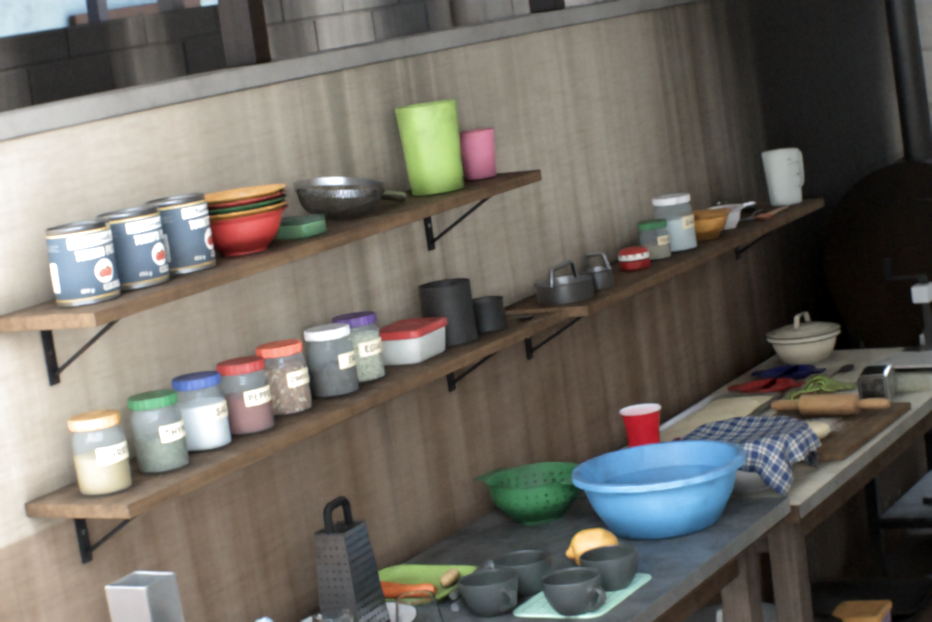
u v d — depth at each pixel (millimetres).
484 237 4500
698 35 5523
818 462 4547
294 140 3912
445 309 4092
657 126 5273
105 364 3416
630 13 5160
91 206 3405
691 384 5370
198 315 3637
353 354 3761
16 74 7271
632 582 3757
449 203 3971
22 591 3210
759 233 5236
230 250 3525
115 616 2907
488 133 4239
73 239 3158
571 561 3962
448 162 4069
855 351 5685
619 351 5025
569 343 4808
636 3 5189
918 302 5570
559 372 4760
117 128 3470
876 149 6696
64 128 3354
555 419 4733
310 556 3889
